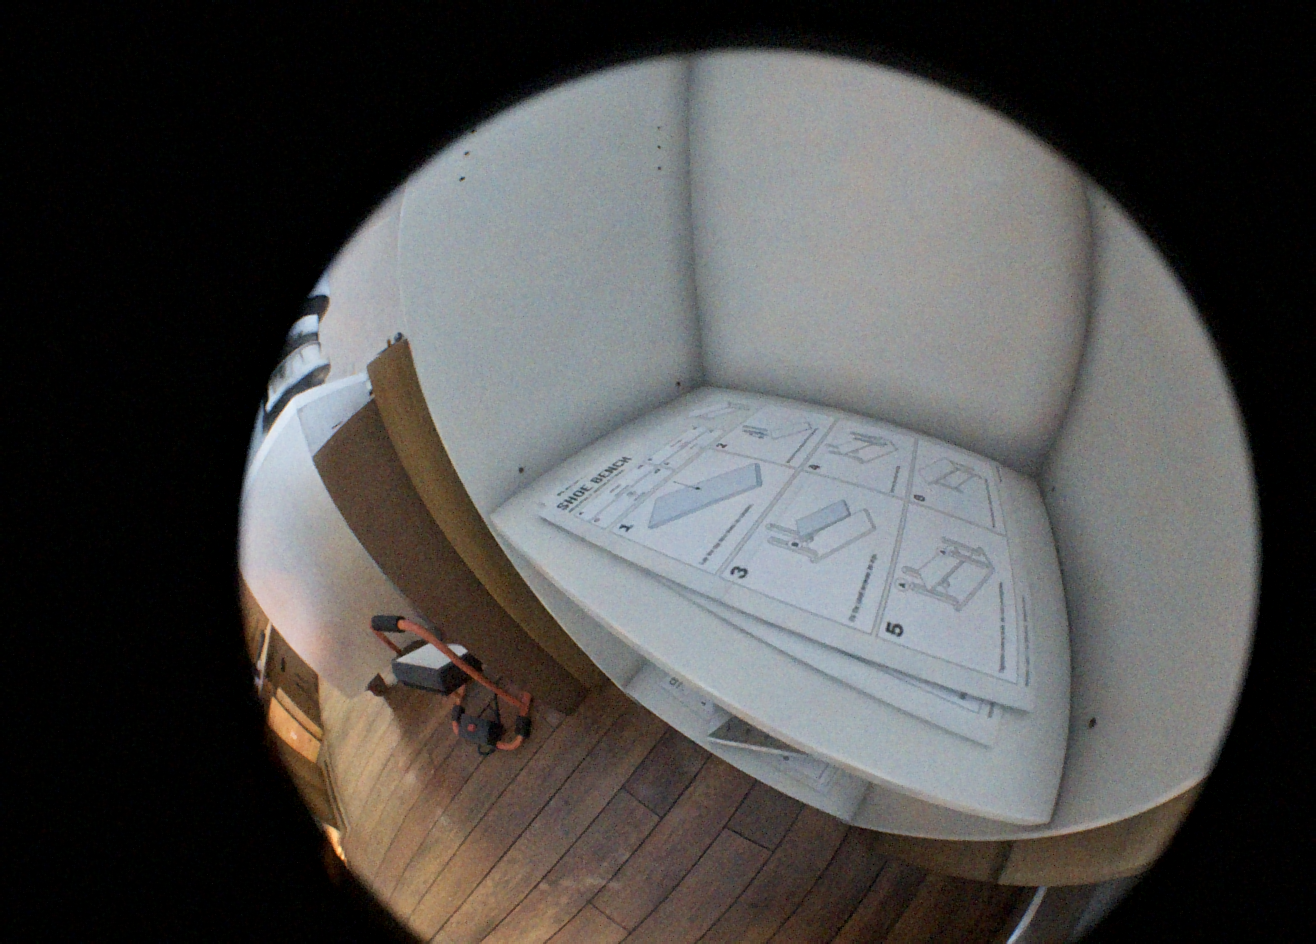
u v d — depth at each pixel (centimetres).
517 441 18.8
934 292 16.4
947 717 9.0
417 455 13.2
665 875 29.0
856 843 32.1
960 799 6.9
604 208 12.7
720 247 21.4
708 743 37.8
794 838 33.7
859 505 17.0
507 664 30.7
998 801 6.4
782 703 10.2
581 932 17.7
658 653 11.6
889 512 16.6
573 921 19.1
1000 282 12.4
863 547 14.7
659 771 41.5
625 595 13.6
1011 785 6.7
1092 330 8.8
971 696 9.4
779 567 14.0
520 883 21.8
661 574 13.9
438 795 28.5
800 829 34.7
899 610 12.1
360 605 29.1
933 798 7.6
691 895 26.8
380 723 33.7
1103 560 9.2
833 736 9.3
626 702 49.6
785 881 28.6
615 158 8.9
